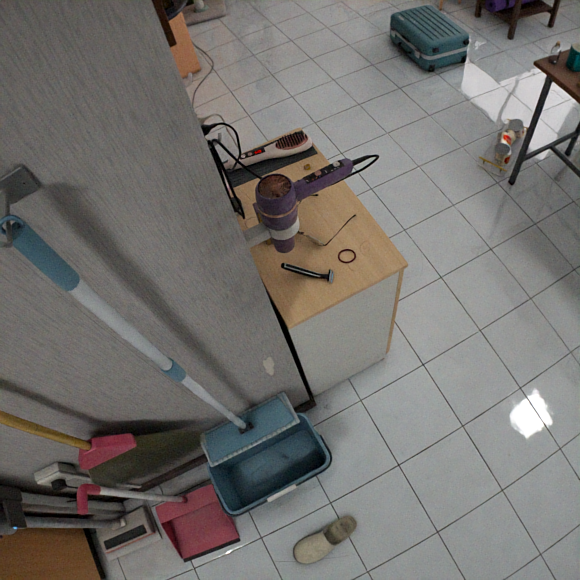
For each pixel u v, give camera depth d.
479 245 2.011
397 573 1.470
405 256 2.038
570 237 1.961
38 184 0.464
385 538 1.534
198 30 3.180
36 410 0.852
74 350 0.754
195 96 2.775
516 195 2.105
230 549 1.589
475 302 1.892
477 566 1.433
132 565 1.596
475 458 1.612
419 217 2.121
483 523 1.500
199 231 0.668
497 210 2.081
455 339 1.834
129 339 0.681
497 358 1.770
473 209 2.101
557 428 1.603
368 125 2.438
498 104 2.404
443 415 1.705
